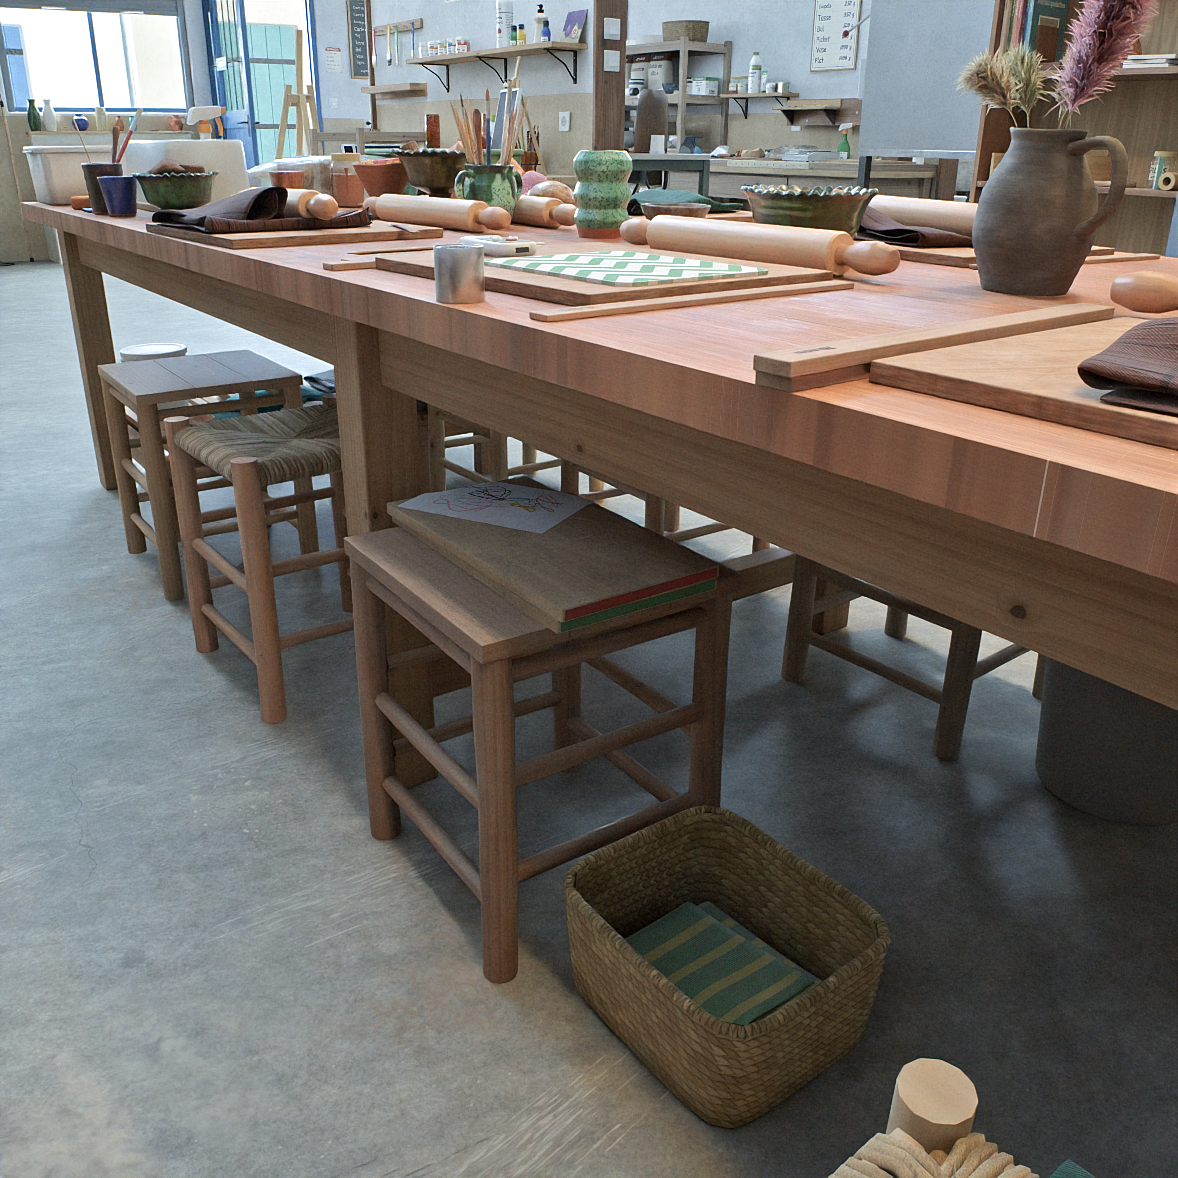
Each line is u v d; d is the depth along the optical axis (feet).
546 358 2.687
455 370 3.767
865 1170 1.652
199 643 6.389
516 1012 3.781
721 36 23.899
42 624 6.759
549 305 3.078
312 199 4.989
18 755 5.311
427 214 5.783
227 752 5.372
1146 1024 3.732
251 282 4.359
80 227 6.833
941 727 5.338
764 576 6.259
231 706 5.810
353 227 5.266
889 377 2.083
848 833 4.794
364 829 4.786
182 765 5.253
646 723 3.978
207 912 4.249
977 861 4.607
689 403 2.274
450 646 3.645
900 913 4.291
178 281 6.375
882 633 6.771
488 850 3.686
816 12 21.579
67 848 4.616
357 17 30.773
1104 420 1.757
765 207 4.235
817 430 1.991
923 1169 1.635
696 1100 3.331
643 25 25.889
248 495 5.154
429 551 4.091
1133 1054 3.605
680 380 2.281
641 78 25.417
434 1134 3.300
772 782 5.176
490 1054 3.602
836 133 21.939
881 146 14.341
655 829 4.007
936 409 1.914
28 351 15.586
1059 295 3.473
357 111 31.737
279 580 7.482
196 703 5.835
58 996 3.806
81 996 3.809
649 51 23.868
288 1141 3.265
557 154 16.217
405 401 4.403
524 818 4.880
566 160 16.067
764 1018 3.149
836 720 5.740
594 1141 3.284
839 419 1.940
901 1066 3.564
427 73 18.803
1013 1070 3.546
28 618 6.842
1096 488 1.560
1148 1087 3.473
